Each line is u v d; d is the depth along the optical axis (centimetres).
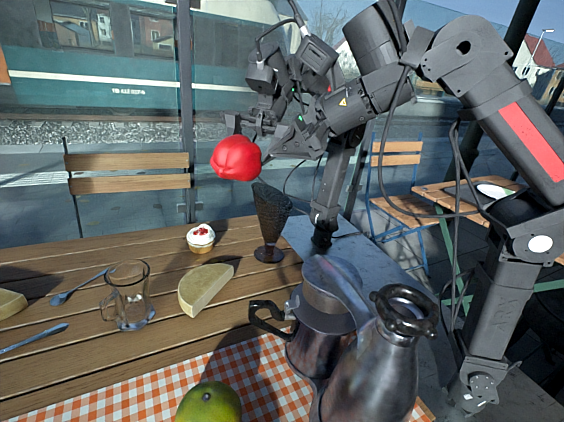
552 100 309.6
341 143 78.9
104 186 105.5
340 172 82.9
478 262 45.8
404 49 31.1
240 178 46.8
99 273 59.8
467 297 121.0
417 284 83.8
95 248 66.9
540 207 41.5
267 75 47.3
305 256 89.7
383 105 36.0
